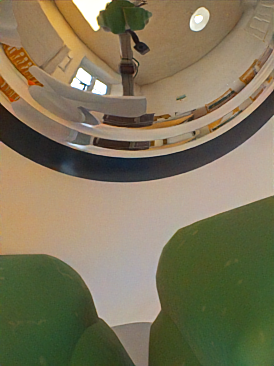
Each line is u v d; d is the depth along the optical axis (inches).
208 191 9.28
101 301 9.32
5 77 7.68
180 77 7.37
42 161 8.88
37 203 9.16
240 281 2.44
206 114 7.69
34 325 2.55
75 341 2.66
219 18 7.26
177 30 7.21
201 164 9.02
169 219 9.28
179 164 8.93
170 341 2.64
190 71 7.36
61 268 2.73
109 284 9.30
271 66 7.77
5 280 2.62
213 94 7.55
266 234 2.53
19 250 9.19
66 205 9.18
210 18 7.24
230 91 7.61
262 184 9.31
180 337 2.62
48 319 2.59
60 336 2.60
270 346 2.34
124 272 9.30
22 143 8.79
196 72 7.38
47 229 9.19
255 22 7.40
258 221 2.59
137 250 9.29
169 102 7.48
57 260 2.75
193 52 7.29
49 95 7.52
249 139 9.25
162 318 2.73
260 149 9.27
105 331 2.78
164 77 7.34
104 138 7.87
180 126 7.71
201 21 7.23
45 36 7.25
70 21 7.17
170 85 7.38
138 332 7.50
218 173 9.26
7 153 9.08
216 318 2.44
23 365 2.47
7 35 7.38
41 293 2.62
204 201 9.28
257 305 2.37
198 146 8.84
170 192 9.25
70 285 2.71
